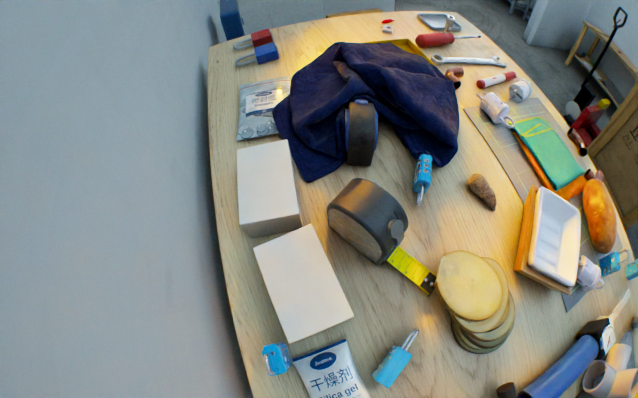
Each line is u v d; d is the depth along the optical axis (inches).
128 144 7.87
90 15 5.19
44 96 3.64
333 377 8.91
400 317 10.21
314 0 48.70
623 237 9.92
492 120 14.16
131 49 8.49
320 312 8.94
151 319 6.58
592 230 9.83
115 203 6.51
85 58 5.30
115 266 5.76
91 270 4.73
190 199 13.03
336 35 19.65
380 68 12.15
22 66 2.66
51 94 3.90
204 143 18.15
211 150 14.77
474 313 8.63
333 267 11.41
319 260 9.80
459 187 12.72
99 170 5.96
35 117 3.37
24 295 2.44
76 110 5.01
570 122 56.98
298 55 18.47
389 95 13.27
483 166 13.21
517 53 75.90
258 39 18.84
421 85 12.89
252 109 15.15
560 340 8.36
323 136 13.74
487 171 13.05
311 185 13.28
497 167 13.13
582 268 8.68
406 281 10.88
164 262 8.63
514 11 99.91
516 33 84.91
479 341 8.74
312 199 12.93
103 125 6.38
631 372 3.74
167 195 10.40
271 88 16.01
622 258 9.31
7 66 2.15
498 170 13.04
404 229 9.79
